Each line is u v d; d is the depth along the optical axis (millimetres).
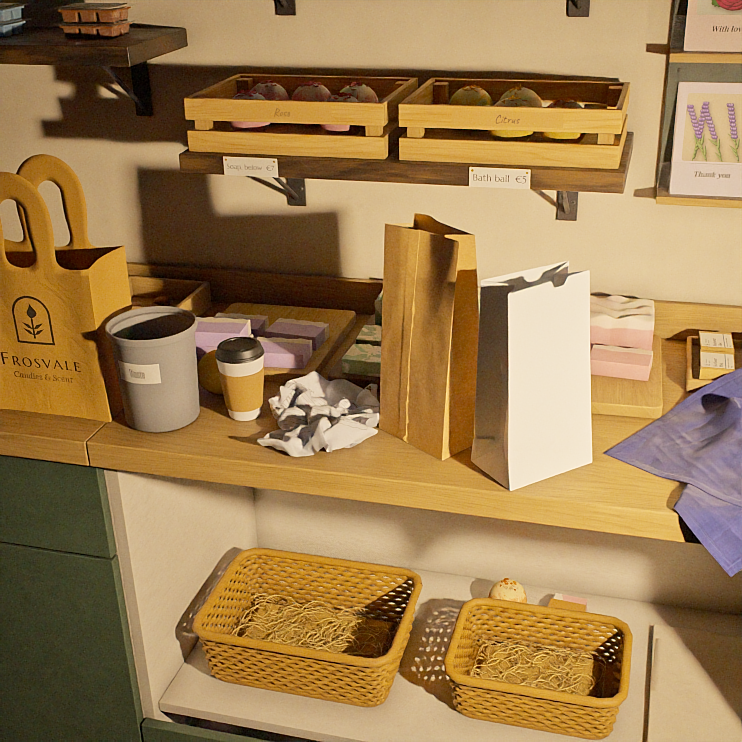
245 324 1561
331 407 1382
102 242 1849
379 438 1363
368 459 1314
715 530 1169
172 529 1621
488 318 1204
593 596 1836
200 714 1613
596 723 1510
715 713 1556
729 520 1170
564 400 1242
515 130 1345
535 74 1527
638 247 1594
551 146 1341
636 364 1451
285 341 1556
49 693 1638
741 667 1642
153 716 1622
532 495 1228
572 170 1333
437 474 1277
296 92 1529
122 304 1436
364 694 1589
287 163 1433
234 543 1883
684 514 1181
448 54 1548
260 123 1479
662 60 1472
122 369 1358
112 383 1432
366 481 1280
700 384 1449
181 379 1370
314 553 1974
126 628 1543
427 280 1250
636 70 1487
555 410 1239
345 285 1738
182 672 1687
